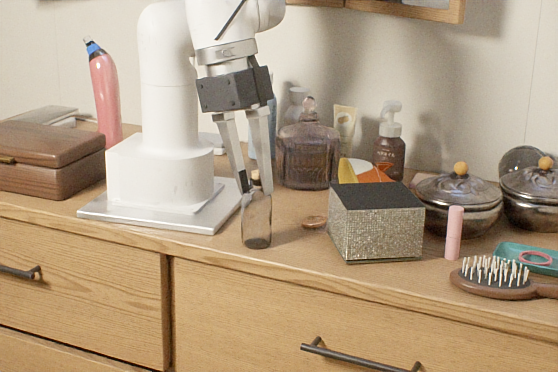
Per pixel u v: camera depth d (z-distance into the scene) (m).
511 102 1.299
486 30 1.283
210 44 0.996
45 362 1.287
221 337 1.121
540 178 1.135
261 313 1.080
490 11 1.272
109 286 1.182
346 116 1.346
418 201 1.039
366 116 1.411
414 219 1.024
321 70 1.422
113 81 1.400
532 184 1.133
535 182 1.136
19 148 1.218
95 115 1.662
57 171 1.202
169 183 1.153
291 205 1.225
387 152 1.314
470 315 0.942
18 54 1.701
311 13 1.399
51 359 1.279
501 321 0.928
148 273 1.143
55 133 1.295
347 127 1.346
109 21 1.580
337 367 1.054
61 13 1.623
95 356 1.253
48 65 1.676
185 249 1.090
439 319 0.972
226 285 1.091
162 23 1.104
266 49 1.455
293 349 1.075
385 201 1.037
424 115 1.367
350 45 1.386
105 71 1.389
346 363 1.046
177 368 1.173
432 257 1.060
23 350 1.301
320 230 1.137
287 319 1.065
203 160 1.169
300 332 1.063
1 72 1.735
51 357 1.278
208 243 1.087
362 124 1.419
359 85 1.400
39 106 1.718
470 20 1.289
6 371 1.334
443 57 1.325
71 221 1.163
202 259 1.083
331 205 1.087
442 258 1.058
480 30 1.287
